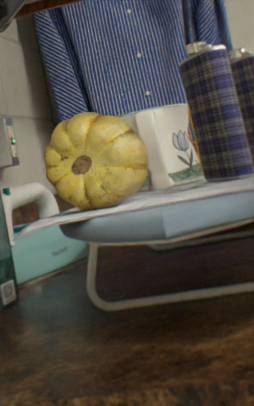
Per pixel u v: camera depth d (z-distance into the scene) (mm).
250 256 926
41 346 656
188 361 523
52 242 1109
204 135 752
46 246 1092
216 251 1024
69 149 649
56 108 1859
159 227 513
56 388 520
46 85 2080
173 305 722
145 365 534
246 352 518
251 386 460
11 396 521
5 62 1742
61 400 493
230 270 854
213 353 531
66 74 1830
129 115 838
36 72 2002
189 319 651
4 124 1482
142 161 650
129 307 749
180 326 631
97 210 648
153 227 518
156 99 1776
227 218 529
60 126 662
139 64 1796
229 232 1206
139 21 1818
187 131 847
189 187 741
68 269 1112
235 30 1943
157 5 1797
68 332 692
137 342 605
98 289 898
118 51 1811
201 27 1752
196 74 746
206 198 564
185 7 1775
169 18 1779
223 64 713
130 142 639
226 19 1737
